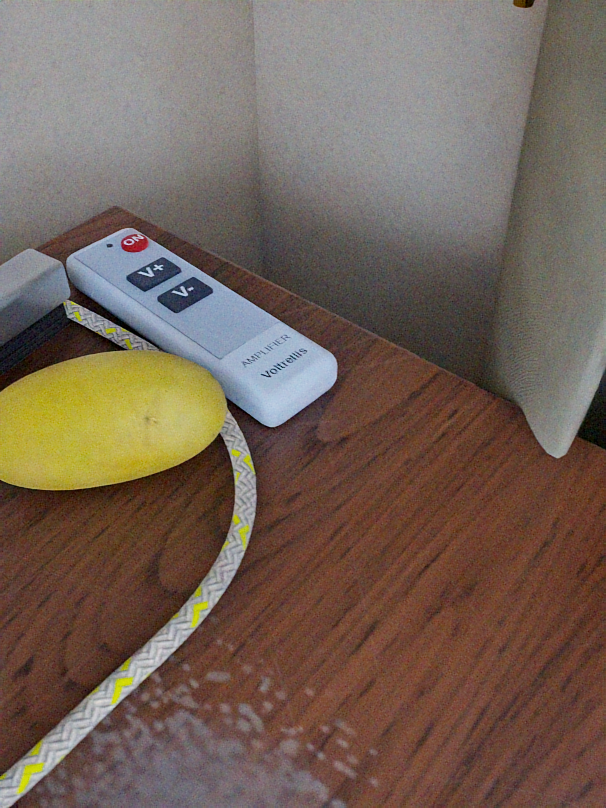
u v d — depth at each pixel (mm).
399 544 283
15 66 433
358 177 577
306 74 555
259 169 639
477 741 234
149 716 239
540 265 304
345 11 507
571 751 233
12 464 272
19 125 451
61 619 262
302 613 264
